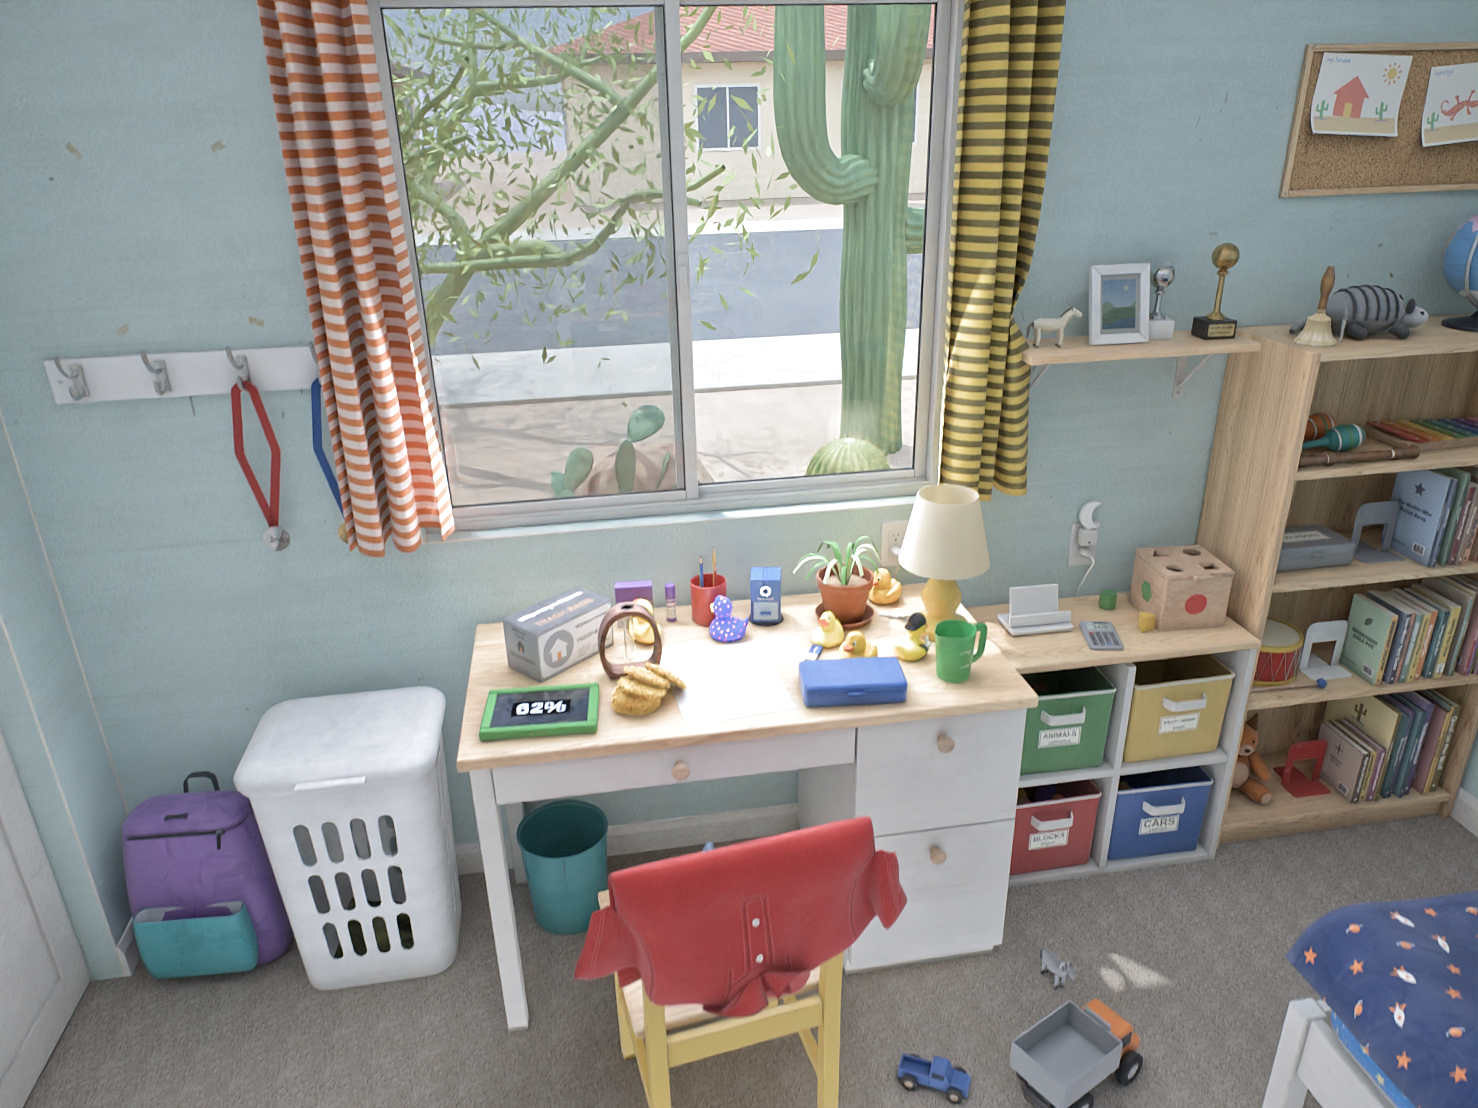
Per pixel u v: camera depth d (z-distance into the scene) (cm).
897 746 198.2
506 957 204.9
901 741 197.9
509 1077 203.1
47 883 213.0
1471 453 229.0
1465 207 232.5
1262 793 262.2
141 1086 203.0
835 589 219.7
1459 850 257.7
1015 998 218.3
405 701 223.5
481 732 187.0
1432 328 228.3
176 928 217.5
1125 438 241.3
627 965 153.9
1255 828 262.0
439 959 226.1
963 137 202.3
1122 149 214.5
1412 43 214.5
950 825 208.2
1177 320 231.7
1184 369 236.4
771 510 236.4
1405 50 215.4
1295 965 168.1
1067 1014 201.8
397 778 201.6
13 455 201.9
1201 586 233.2
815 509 236.3
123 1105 199.2
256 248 194.7
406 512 204.9
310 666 229.9
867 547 241.4
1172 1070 201.3
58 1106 199.3
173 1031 215.1
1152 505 249.8
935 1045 207.8
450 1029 214.0
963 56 196.0
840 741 195.5
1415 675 250.3
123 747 230.1
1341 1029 168.6
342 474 205.0
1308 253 230.6
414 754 204.7
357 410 194.3
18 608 199.2
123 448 205.0
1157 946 230.7
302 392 206.4
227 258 194.6
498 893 198.4
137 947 233.3
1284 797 266.7
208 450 207.8
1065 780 239.0
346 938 218.5
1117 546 252.7
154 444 205.6
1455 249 221.6
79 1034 214.9
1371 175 225.0
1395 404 247.1
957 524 206.0
